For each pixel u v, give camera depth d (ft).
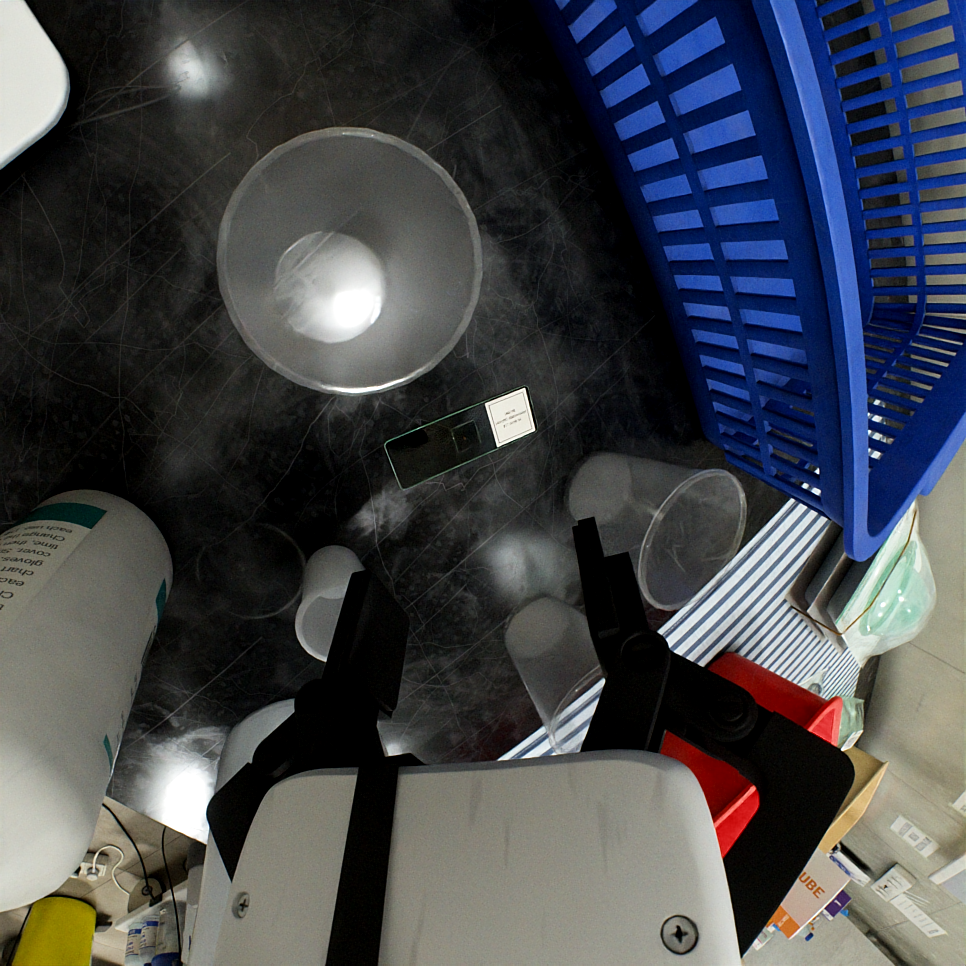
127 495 0.557
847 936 5.217
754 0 0.270
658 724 0.321
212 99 0.443
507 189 0.615
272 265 0.540
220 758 0.688
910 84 0.586
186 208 0.478
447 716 0.905
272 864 0.246
